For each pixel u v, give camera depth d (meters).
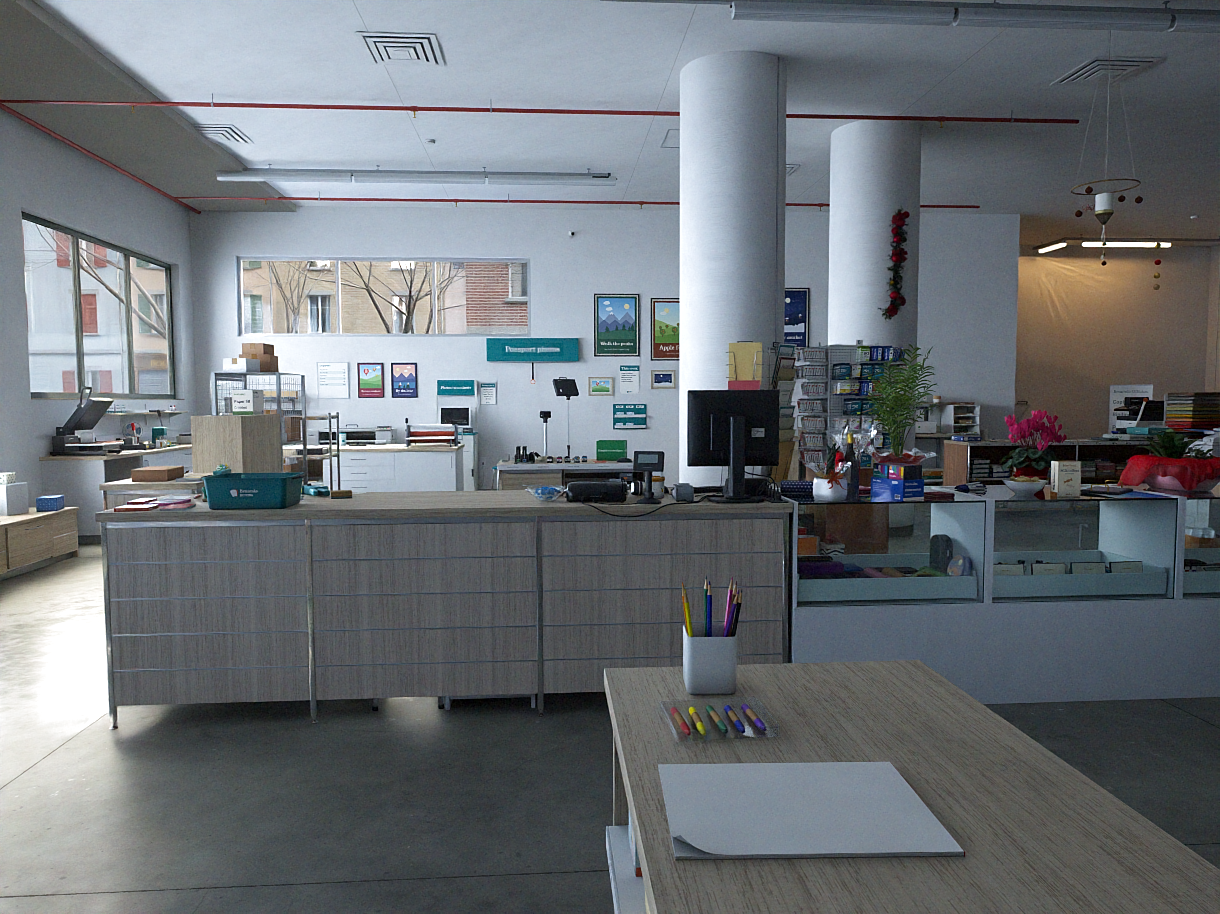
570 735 3.485
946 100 7.688
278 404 6.924
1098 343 15.168
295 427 7.459
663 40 6.376
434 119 8.143
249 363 6.986
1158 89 7.438
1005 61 6.804
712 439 3.766
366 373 11.932
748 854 0.840
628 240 12.075
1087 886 0.791
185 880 2.442
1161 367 15.282
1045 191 11.095
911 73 7.046
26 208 7.978
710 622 1.332
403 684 3.645
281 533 3.566
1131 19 5.736
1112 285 15.114
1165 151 9.315
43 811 2.858
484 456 12.135
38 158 8.170
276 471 6.815
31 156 8.059
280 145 8.947
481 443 12.120
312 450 7.982
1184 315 15.247
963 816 0.924
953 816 0.924
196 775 3.128
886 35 6.306
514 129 8.455
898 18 5.633
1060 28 5.765
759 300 6.728
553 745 3.385
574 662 3.693
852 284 8.369
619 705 1.265
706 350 6.807
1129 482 4.288
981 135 8.717
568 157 9.439
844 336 8.467
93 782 3.075
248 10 5.855
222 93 7.430
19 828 2.745
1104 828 0.897
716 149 6.660
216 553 3.552
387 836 2.684
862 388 6.739
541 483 6.074
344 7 5.817
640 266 12.112
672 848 0.861
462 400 12.060
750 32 6.244
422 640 3.639
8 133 7.716
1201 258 15.198
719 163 6.657
